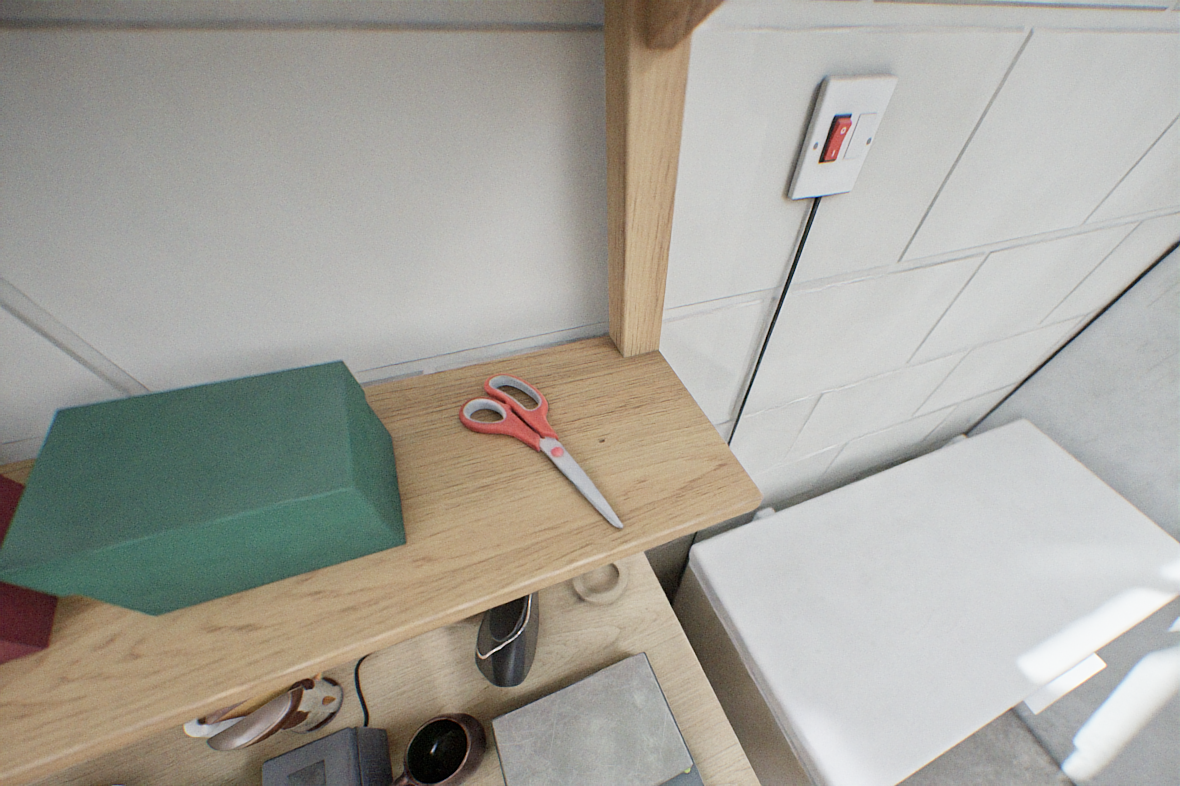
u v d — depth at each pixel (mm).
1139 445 1028
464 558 290
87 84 208
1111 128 527
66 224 241
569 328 437
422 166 285
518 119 286
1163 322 926
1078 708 1369
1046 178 553
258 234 278
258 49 220
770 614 812
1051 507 1008
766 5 294
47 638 242
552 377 394
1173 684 1124
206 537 216
